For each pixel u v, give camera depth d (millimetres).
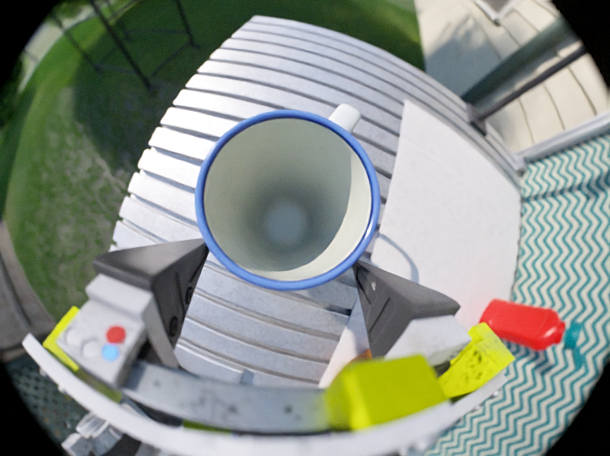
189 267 69
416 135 259
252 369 204
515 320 171
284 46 258
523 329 146
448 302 59
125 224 205
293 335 214
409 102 266
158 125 928
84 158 834
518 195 294
